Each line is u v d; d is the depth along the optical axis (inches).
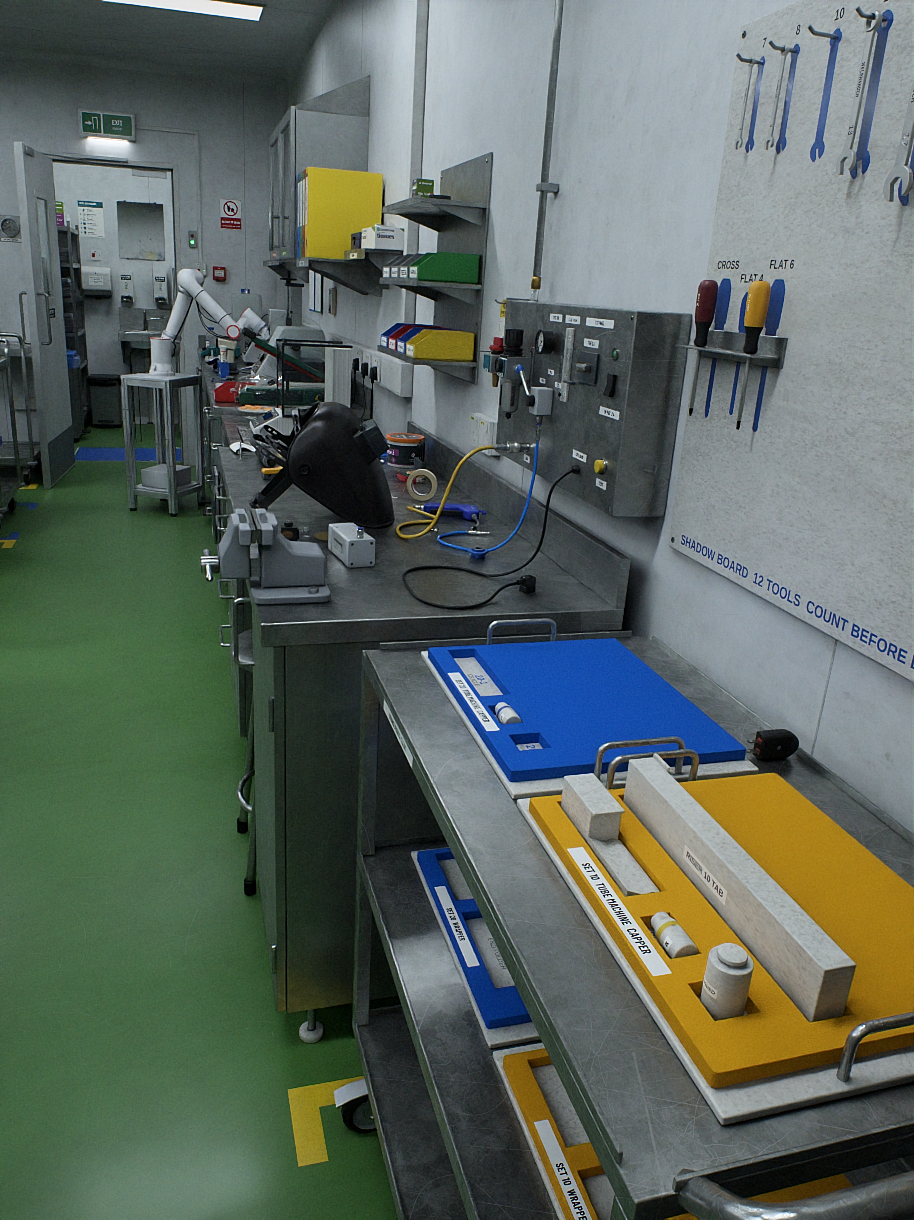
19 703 119.32
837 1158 22.75
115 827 94.09
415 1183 50.02
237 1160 59.25
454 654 51.00
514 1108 39.07
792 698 48.72
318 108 143.94
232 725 117.05
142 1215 55.33
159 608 156.11
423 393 120.39
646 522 63.47
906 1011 26.28
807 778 40.96
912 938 29.41
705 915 29.97
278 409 130.44
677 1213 21.70
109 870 87.28
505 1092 40.02
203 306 206.06
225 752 110.31
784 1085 24.21
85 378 334.84
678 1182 21.30
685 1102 23.90
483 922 50.33
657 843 33.81
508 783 38.43
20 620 147.12
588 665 49.81
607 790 34.87
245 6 180.25
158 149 243.49
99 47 222.25
